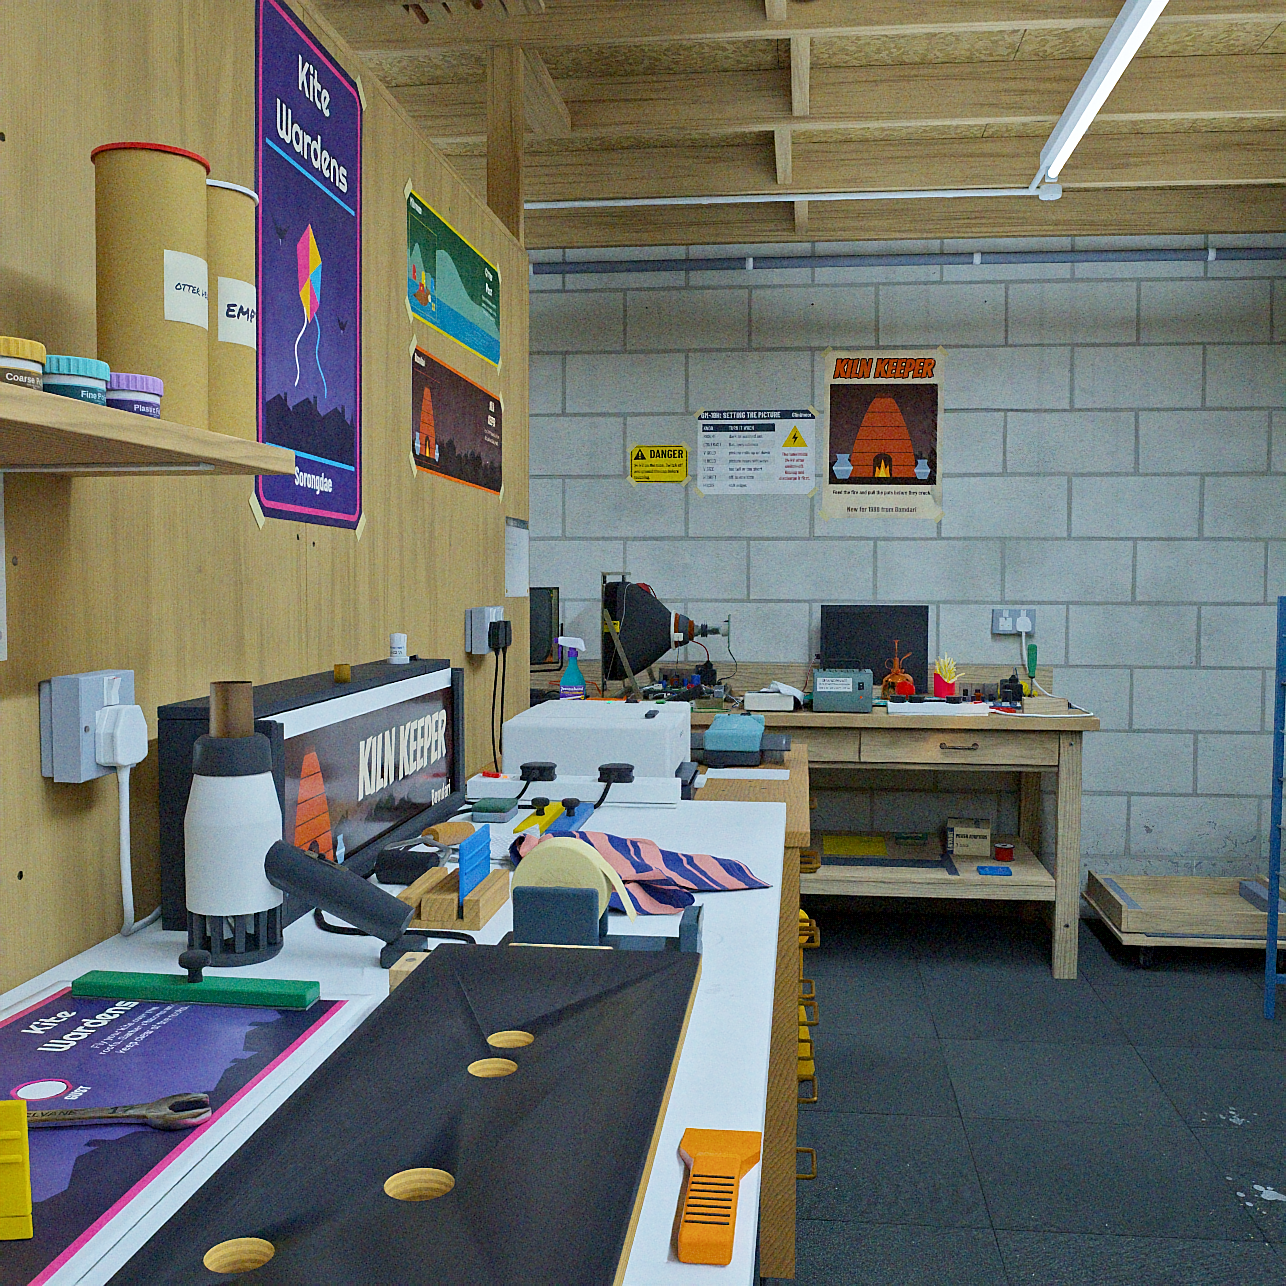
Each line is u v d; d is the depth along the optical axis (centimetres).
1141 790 449.4
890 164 386.9
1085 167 380.2
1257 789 444.7
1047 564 449.1
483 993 84.7
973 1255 228.4
